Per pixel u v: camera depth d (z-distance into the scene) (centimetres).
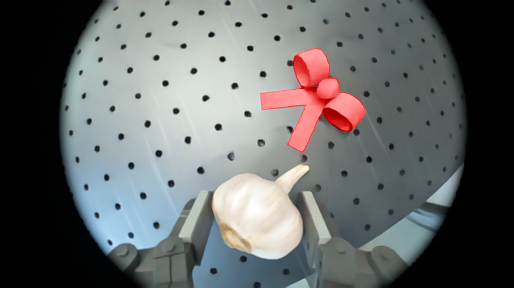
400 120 14.9
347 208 13.7
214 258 12.6
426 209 32.0
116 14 14.4
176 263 5.9
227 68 14.4
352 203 13.8
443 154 14.8
